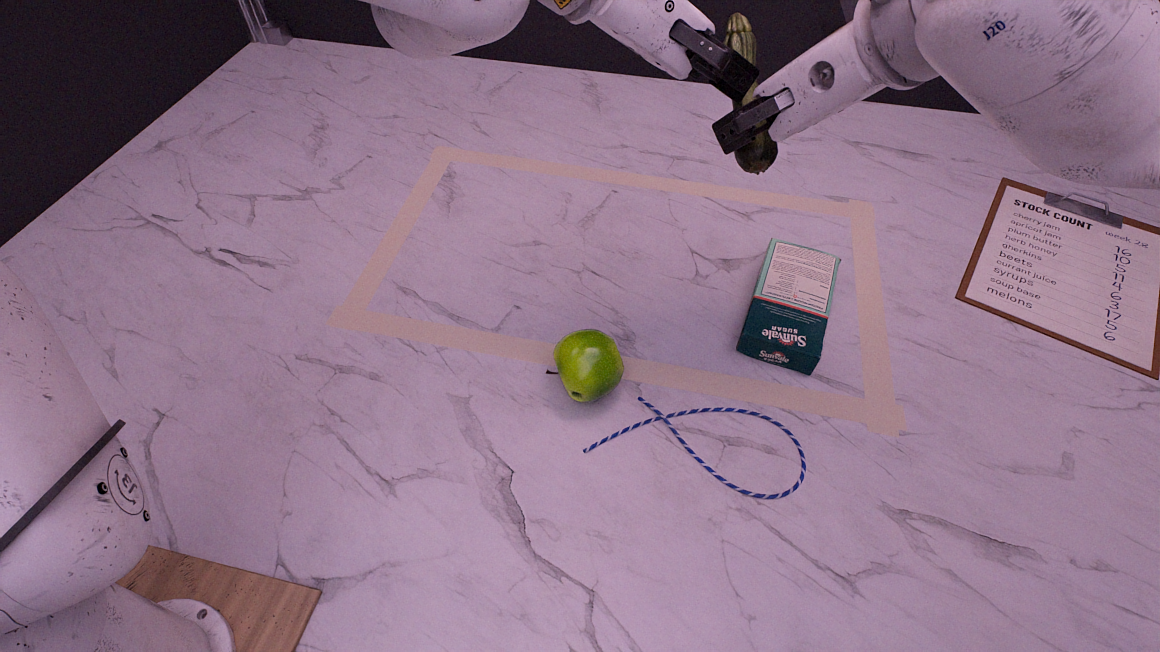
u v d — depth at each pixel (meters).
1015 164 0.950
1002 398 0.669
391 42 0.421
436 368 0.698
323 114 1.053
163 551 0.555
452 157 0.968
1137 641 0.511
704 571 0.550
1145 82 0.263
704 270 0.800
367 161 0.962
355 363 0.704
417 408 0.663
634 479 0.608
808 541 0.567
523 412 0.660
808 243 0.834
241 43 1.207
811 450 0.628
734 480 0.607
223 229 0.857
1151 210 0.876
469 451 0.629
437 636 0.516
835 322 0.741
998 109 0.293
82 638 0.355
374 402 0.669
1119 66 0.260
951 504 0.590
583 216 0.873
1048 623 0.520
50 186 0.887
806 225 0.858
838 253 0.821
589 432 0.643
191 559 0.550
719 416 0.655
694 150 0.978
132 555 0.306
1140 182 0.279
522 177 0.934
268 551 0.563
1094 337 0.719
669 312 0.753
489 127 1.024
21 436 0.261
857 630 0.517
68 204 0.895
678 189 0.912
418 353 0.713
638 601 0.533
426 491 0.601
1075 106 0.274
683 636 0.515
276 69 1.157
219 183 0.927
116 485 0.304
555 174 0.938
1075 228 0.845
